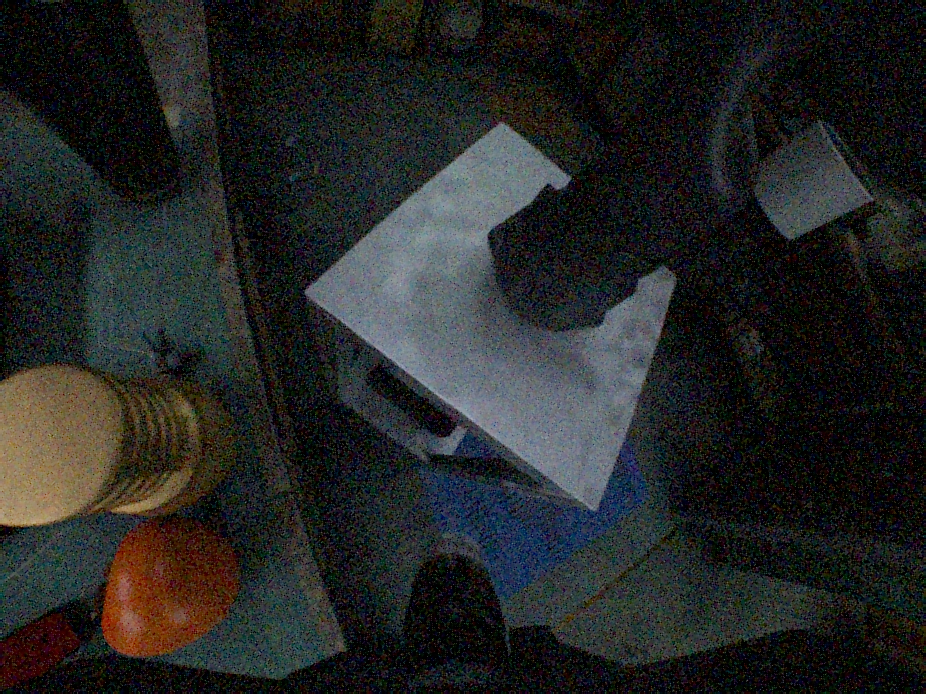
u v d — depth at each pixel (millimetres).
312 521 667
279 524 213
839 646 53
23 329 184
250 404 228
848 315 1320
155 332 217
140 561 134
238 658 180
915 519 661
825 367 1448
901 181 132
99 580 165
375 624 845
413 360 313
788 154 623
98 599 127
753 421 1484
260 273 1006
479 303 356
